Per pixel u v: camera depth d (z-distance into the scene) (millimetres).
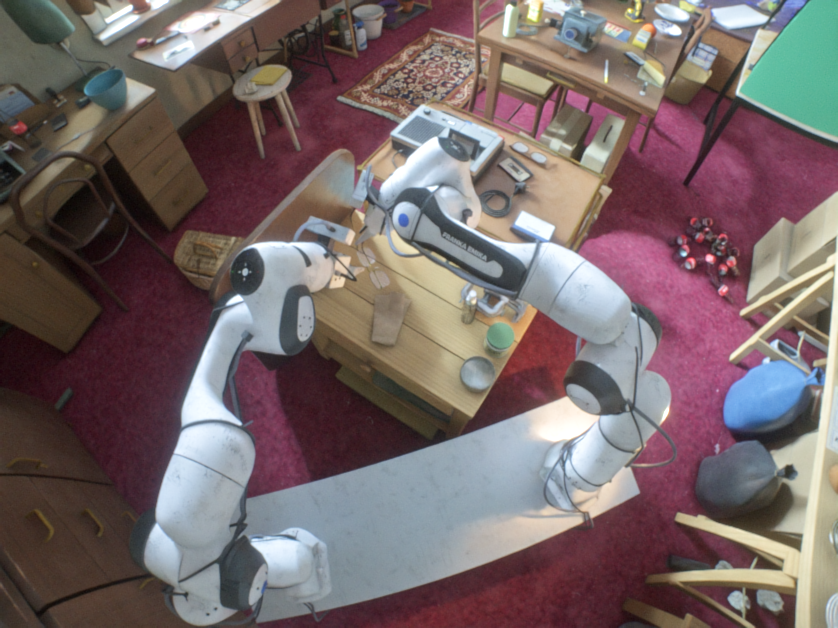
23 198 1253
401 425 1658
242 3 1802
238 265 608
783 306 1720
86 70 1626
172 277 1961
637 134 2404
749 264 1986
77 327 1714
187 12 1816
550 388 1715
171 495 463
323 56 2434
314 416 1673
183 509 456
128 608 826
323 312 1262
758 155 2400
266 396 1707
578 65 1502
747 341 1641
